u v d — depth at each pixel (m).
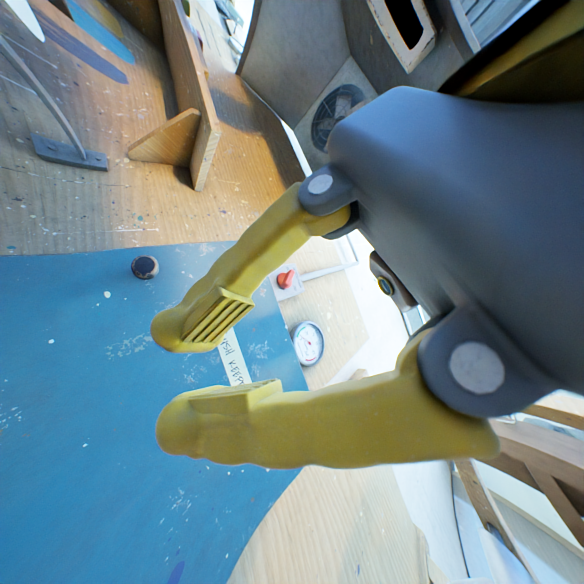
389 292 0.081
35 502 0.102
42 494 0.103
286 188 0.655
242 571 0.231
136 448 0.131
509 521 0.775
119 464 0.122
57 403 0.113
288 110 0.786
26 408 0.106
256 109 0.711
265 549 0.255
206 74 0.358
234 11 0.914
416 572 0.466
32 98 0.247
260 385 0.052
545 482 0.746
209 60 0.605
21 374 0.108
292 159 0.760
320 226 0.064
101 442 0.120
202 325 0.065
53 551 0.103
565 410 0.232
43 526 0.102
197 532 0.137
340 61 0.586
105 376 0.135
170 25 0.366
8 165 0.210
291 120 0.820
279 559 0.263
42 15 0.297
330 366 0.518
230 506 0.158
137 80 0.373
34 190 0.215
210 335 0.074
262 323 0.266
